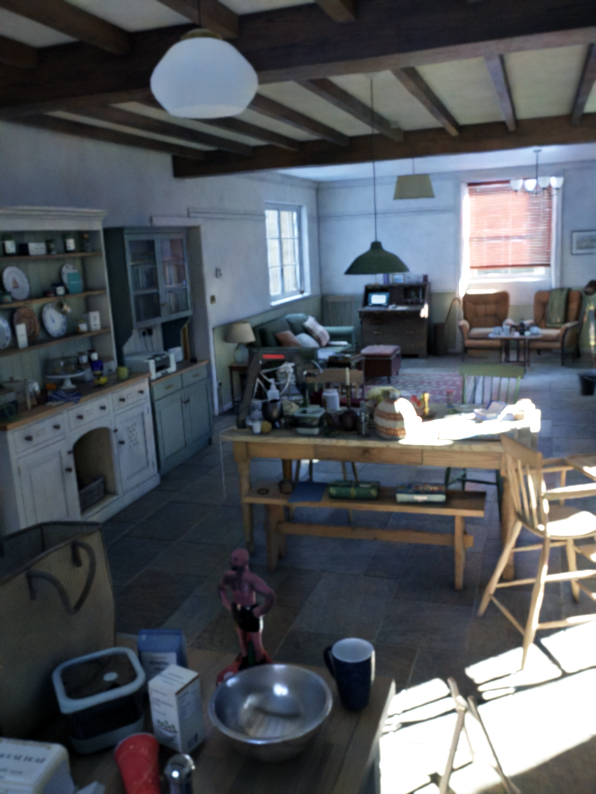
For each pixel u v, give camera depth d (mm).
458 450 3723
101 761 1309
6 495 4116
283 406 4510
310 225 10857
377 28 2590
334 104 4252
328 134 5600
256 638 1492
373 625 3426
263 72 2779
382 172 9956
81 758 1320
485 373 4883
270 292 9298
